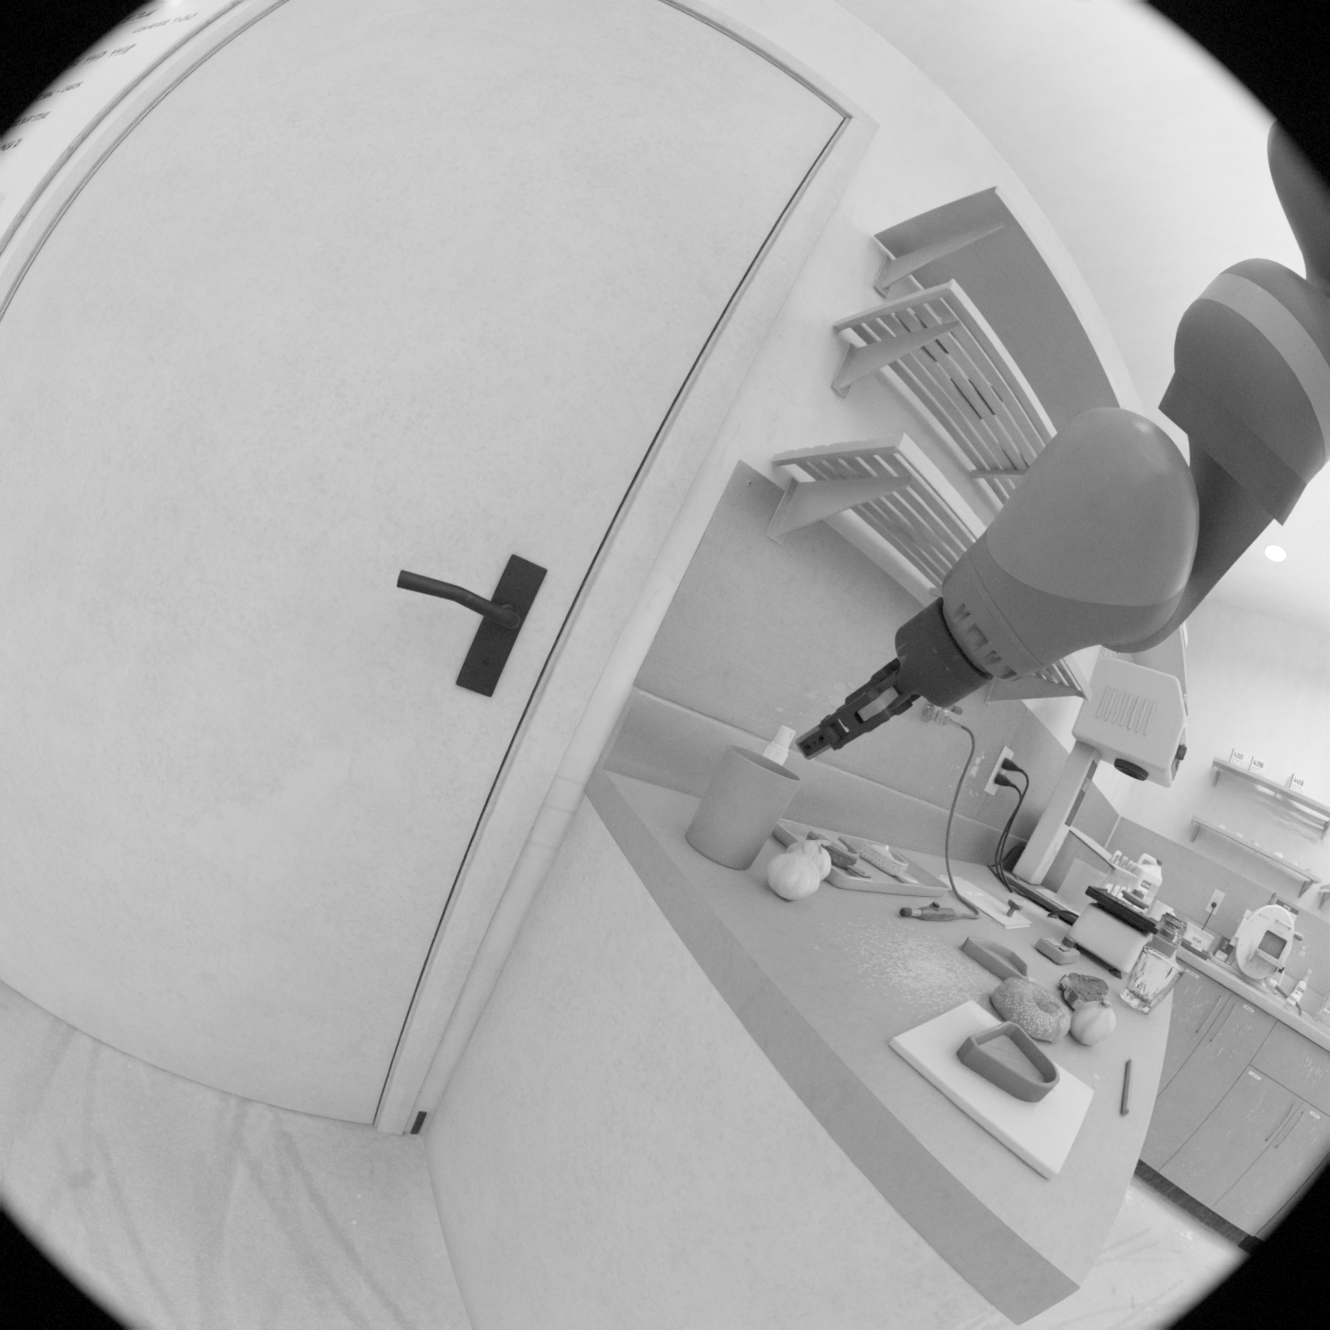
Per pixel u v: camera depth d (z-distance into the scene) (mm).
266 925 491
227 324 322
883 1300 97
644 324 495
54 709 322
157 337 286
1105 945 540
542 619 544
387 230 358
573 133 382
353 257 355
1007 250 436
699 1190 231
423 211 364
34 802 314
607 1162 308
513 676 547
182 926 439
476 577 505
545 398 481
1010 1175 125
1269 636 1275
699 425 536
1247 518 159
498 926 617
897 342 520
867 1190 156
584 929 486
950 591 312
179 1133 348
